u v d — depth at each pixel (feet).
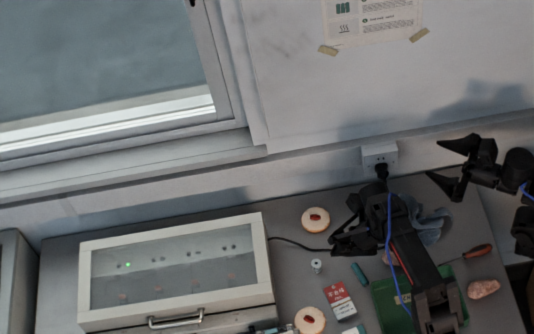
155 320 5.384
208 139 5.746
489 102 5.574
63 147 5.750
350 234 5.096
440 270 5.504
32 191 5.665
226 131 5.772
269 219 6.085
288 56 4.919
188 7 4.774
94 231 6.246
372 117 5.550
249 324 5.350
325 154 5.718
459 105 5.560
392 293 5.511
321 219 5.961
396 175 6.216
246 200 6.239
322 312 5.476
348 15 4.676
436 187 6.056
